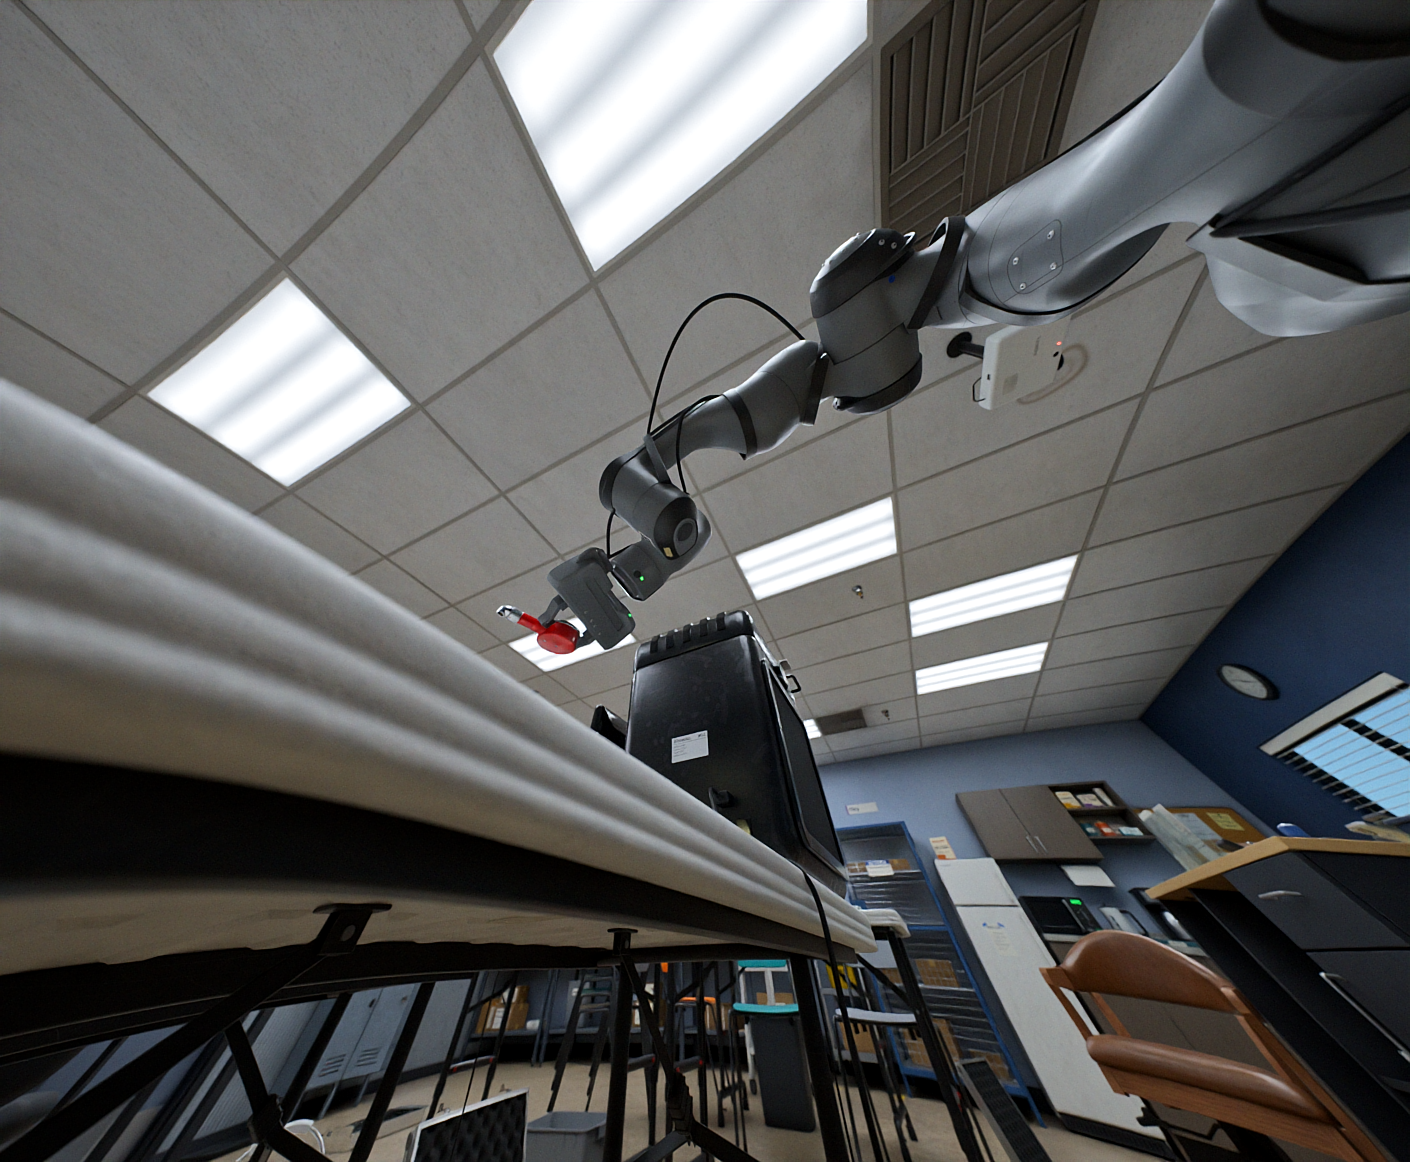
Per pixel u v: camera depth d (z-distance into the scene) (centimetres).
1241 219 25.5
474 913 39.1
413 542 270.3
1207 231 26.2
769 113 141.5
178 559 7.9
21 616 6.5
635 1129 249.8
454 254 165.3
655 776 20.6
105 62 143.5
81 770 8.7
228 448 224.1
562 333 183.9
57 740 7.4
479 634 344.9
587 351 189.0
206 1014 25.2
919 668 391.5
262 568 8.8
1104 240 29.5
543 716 14.6
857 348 49.0
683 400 205.3
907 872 416.1
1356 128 22.0
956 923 417.6
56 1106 129.1
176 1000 39.4
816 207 156.7
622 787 17.6
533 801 12.9
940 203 158.0
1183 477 245.4
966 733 499.6
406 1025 84.4
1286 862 137.6
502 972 573.4
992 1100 202.5
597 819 15.3
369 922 36.3
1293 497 258.3
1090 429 222.1
